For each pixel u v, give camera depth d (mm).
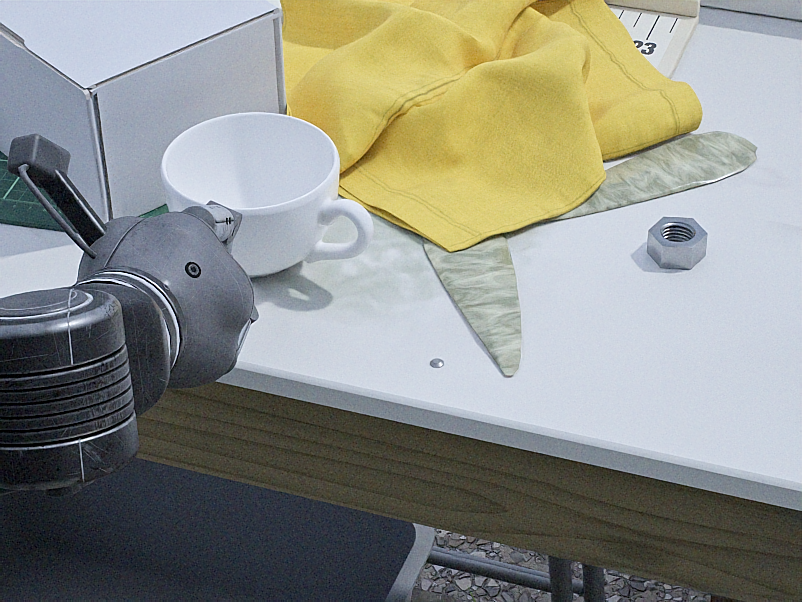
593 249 1172
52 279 1162
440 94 1245
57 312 798
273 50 1211
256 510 1768
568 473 1079
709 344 1098
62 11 1204
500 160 1229
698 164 1234
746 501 1046
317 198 1108
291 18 1373
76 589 1845
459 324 1118
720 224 1189
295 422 1130
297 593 1802
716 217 1195
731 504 1051
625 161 1239
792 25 1375
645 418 1050
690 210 1201
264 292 1147
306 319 1126
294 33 1371
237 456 1164
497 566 2003
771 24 1376
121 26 1187
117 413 810
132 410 825
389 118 1227
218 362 945
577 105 1214
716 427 1043
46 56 1161
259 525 1776
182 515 1804
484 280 1144
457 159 1233
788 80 1317
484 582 2204
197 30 1181
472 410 1059
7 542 1877
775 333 1105
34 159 928
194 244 931
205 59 1177
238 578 1818
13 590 1847
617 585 2195
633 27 1361
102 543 1858
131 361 858
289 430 1135
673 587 2190
